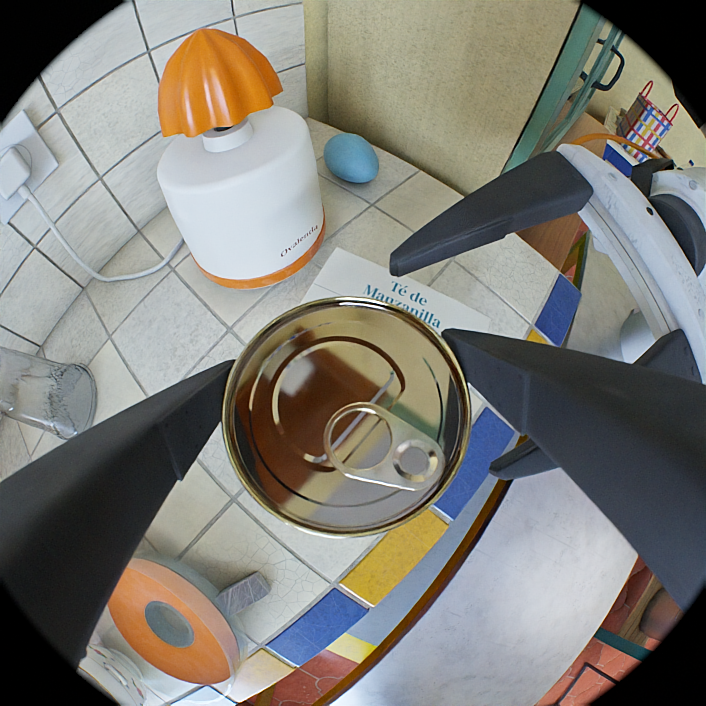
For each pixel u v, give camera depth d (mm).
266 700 355
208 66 101
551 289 308
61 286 246
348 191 335
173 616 182
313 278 294
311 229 244
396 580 212
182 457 60
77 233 227
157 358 262
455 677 237
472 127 284
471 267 308
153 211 307
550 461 84
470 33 172
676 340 82
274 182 179
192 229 197
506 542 308
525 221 115
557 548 302
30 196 133
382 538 225
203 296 283
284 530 222
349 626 195
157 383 254
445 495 237
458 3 143
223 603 174
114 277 280
